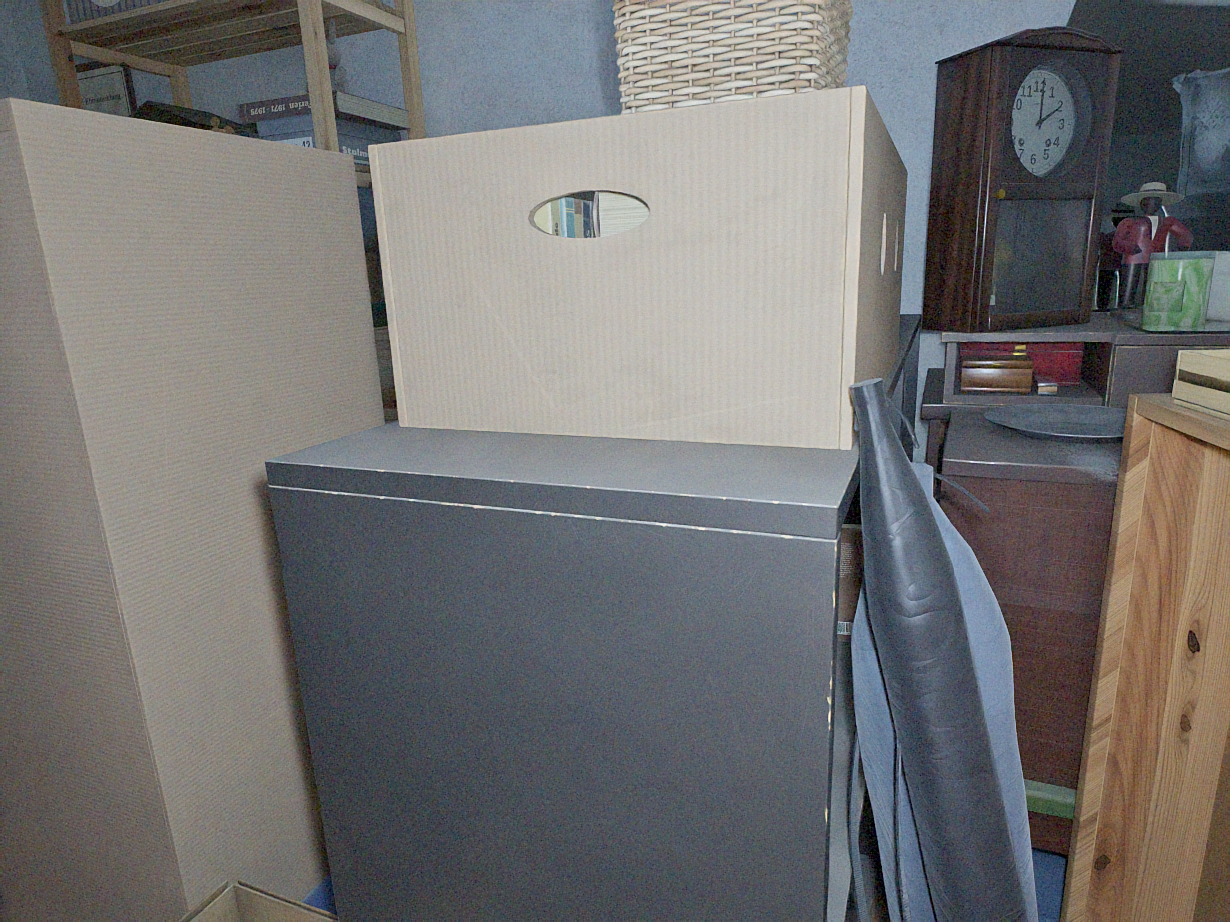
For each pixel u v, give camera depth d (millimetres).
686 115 521
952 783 487
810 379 533
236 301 1030
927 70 1654
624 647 492
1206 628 813
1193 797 863
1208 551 793
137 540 922
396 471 529
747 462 514
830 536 422
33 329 845
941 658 475
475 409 646
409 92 2057
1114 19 1479
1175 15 1443
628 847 532
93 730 1001
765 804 481
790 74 559
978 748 489
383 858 637
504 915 598
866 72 1699
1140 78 1480
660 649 482
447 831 599
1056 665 943
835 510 417
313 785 1219
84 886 1114
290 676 1160
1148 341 1170
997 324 1287
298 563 589
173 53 2228
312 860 1227
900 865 553
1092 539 892
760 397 550
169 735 978
